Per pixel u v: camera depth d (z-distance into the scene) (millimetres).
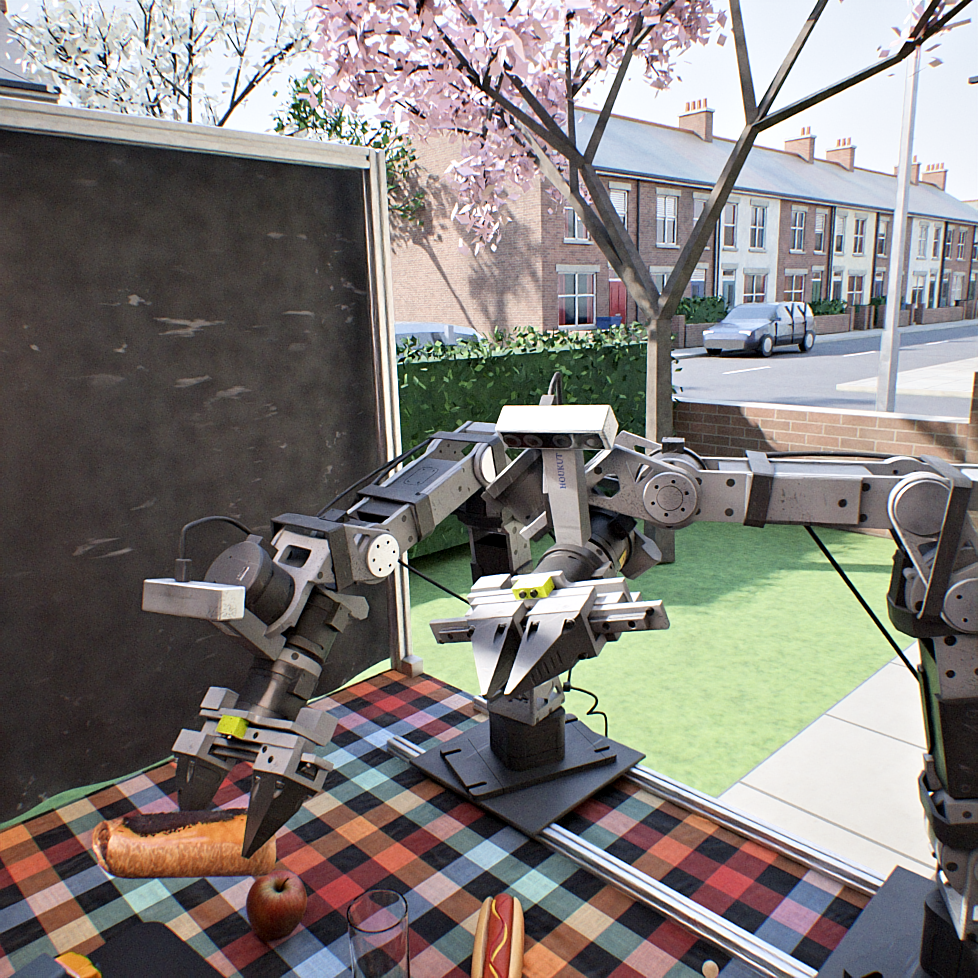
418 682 1374
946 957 693
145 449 1084
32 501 1003
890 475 654
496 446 880
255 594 661
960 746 629
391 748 1154
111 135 959
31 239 953
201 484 1156
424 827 990
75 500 1026
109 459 1048
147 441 1085
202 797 703
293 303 1202
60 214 969
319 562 704
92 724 1086
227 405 1161
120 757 1112
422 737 1198
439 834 977
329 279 1253
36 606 1027
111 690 1091
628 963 778
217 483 1170
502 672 576
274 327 1188
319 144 1153
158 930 834
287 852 952
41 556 1020
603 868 886
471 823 996
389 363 1303
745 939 781
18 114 895
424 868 918
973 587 596
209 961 795
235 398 1166
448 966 781
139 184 1036
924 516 592
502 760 1059
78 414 1014
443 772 1059
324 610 732
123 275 1034
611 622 567
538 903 860
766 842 934
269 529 1233
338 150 1176
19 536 1002
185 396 1121
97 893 893
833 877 880
